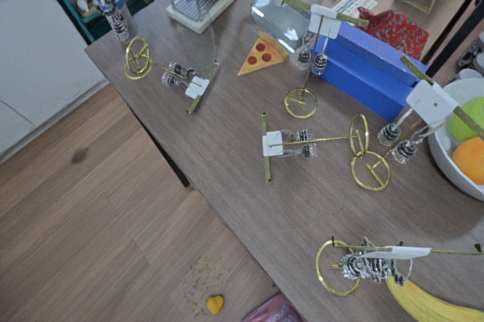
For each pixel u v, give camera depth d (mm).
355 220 412
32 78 1386
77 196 1451
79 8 1533
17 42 1248
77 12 1521
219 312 1164
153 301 1197
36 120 1528
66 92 1572
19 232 1374
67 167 1538
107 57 609
